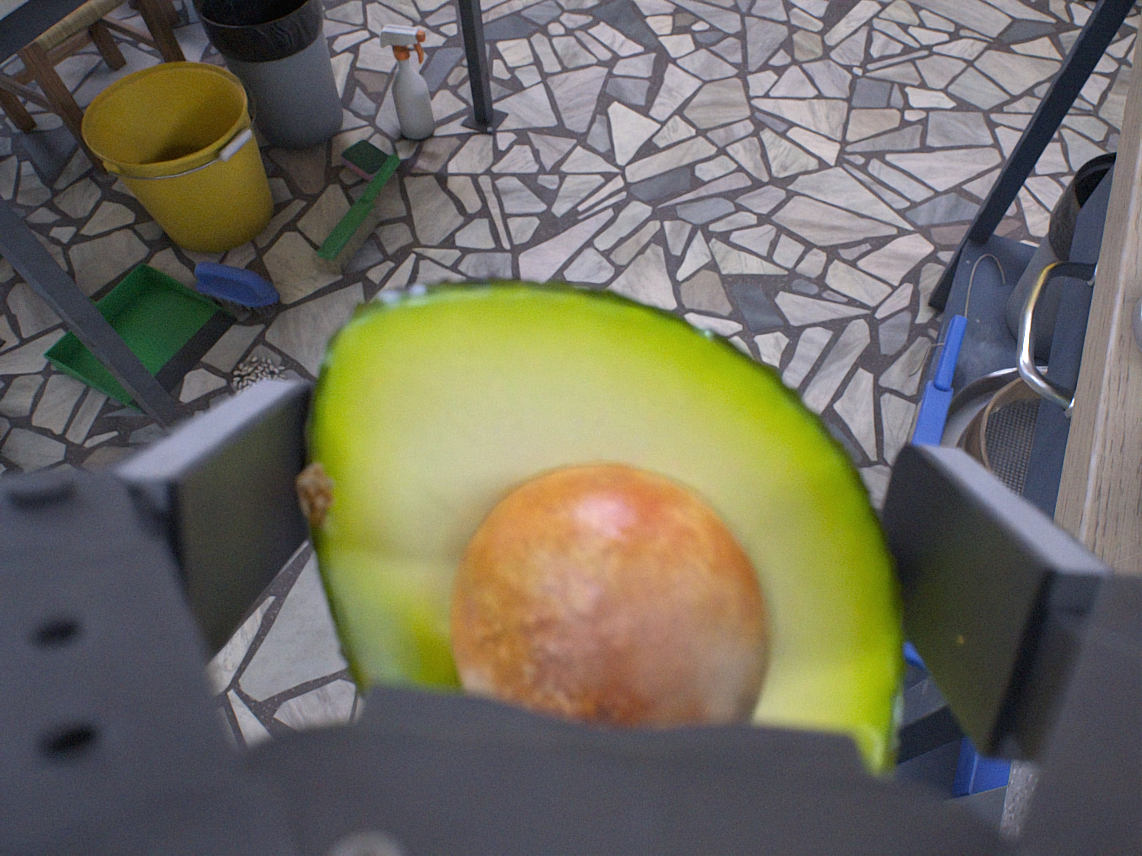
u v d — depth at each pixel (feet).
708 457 0.330
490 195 5.399
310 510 0.331
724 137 5.700
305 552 4.050
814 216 5.282
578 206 5.344
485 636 0.290
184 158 4.395
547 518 0.295
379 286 4.981
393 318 0.328
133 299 4.917
